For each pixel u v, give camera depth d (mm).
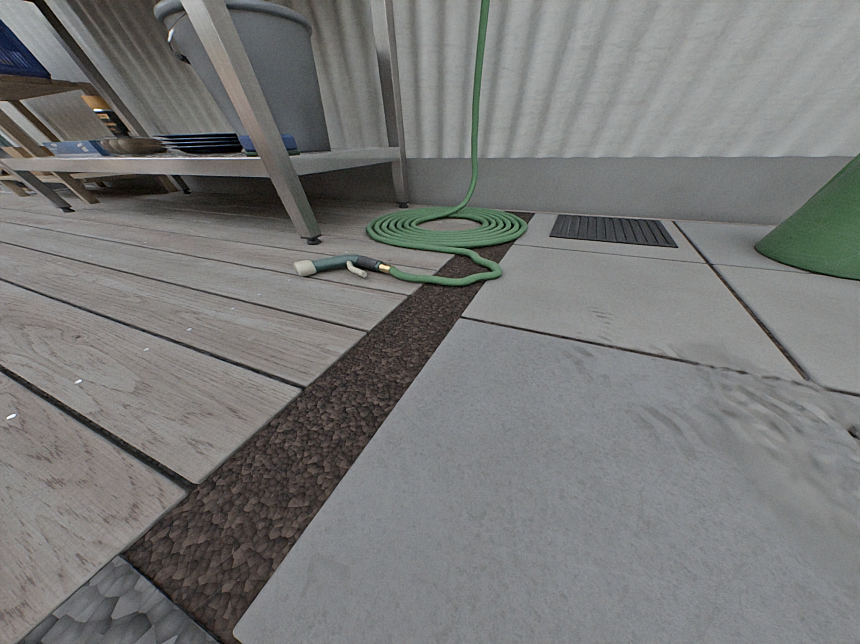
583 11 524
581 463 206
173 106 1061
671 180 680
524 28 577
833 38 454
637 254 548
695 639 134
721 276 462
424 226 753
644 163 673
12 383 290
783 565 155
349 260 500
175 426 240
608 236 634
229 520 183
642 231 661
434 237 619
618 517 177
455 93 705
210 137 699
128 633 140
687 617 140
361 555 164
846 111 513
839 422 227
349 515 182
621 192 740
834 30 449
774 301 387
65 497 194
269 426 243
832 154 560
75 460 217
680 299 399
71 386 284
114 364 311
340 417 249
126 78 1027
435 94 726
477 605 145
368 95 785
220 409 254
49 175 1304
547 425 234
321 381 287
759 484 191
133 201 1219
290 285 469
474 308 394
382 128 830
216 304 420
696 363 294
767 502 182
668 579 152
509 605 145
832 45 460
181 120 1099
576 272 485
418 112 766
